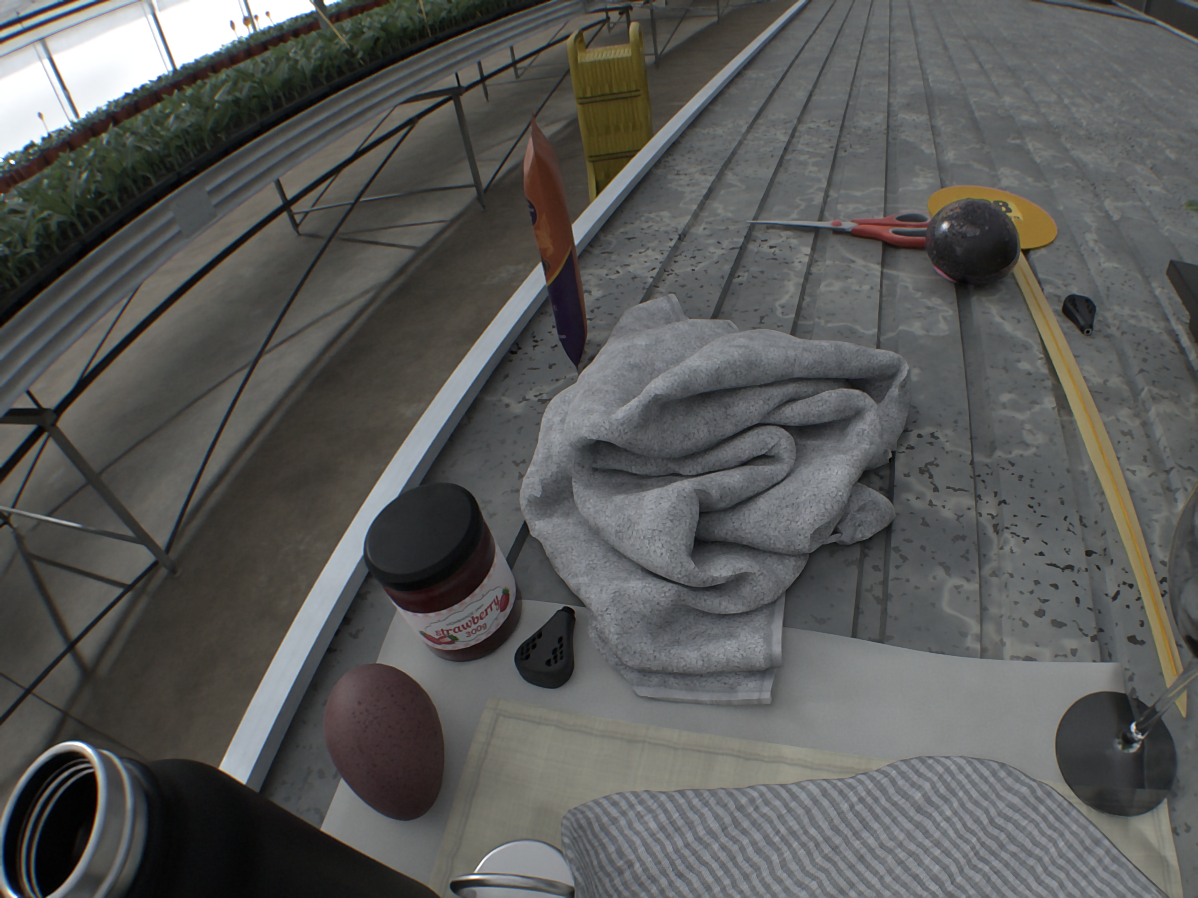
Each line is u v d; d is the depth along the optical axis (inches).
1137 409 18.85
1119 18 93.70
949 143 33.74
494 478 17.48
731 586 14.22
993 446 17.65
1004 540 15.50
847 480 14.43
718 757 12.41
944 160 32.46
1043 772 11.84
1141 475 16.68
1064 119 38.82
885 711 12.90
